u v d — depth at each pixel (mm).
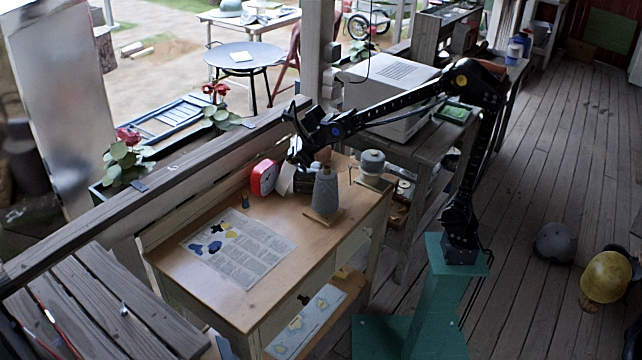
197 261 1114
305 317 1609
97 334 708
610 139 3365
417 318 1429
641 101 4248
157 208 1128
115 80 3852
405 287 1977
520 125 3438
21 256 853
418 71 1621
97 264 849
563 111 3760
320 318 1608
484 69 935
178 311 1298
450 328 1771
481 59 2301
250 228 1231
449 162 2592
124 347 693
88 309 751
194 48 4590
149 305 776
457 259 1154
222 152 1273
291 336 1534
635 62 4518
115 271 838
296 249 1173
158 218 1160
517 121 3497
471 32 2611
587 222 2412
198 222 1241
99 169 2168
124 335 714
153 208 1115
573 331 1753
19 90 1487
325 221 1257
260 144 1425
